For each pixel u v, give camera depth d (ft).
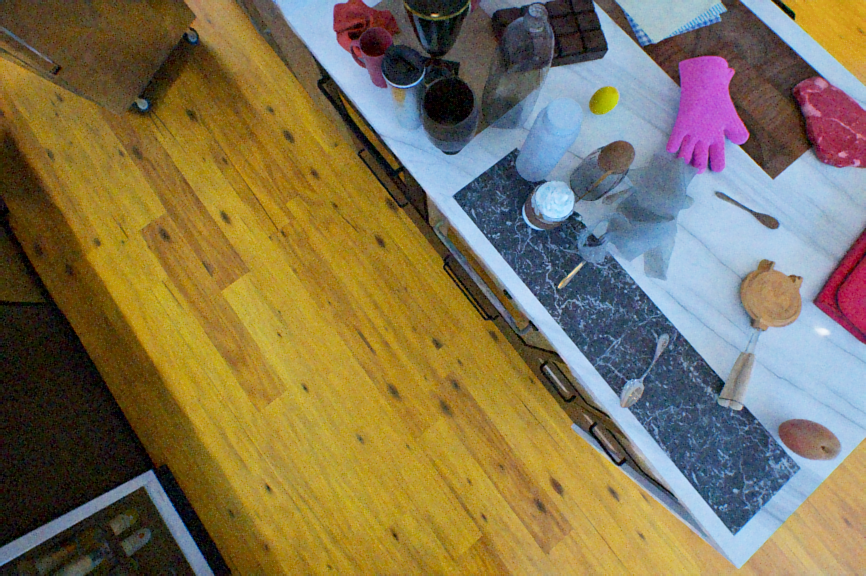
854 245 2.356
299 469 4.674
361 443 4.740
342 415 4.801
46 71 4.403
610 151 1.993
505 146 2.493
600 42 2.512
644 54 2.641
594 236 2.378
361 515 4.584
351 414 4.805
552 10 2.554
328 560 4.487
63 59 4.266
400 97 2.099
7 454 3.306
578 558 4.525
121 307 5.026
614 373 2.218
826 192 2.459
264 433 4.749
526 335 3.253
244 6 3.978
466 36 2.641
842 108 2.513
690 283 2.332
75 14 4.181
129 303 5.038
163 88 5.657
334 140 5.529
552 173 2.460
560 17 2.579
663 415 2.177
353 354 4.948
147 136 5.504
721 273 2.346
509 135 2.509
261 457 4.695
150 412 4.779
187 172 5.405
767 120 2.551
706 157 2.405
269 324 5.008
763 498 2.099
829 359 2.254
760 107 2.570
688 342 2.259
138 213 5.279
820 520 4.638
